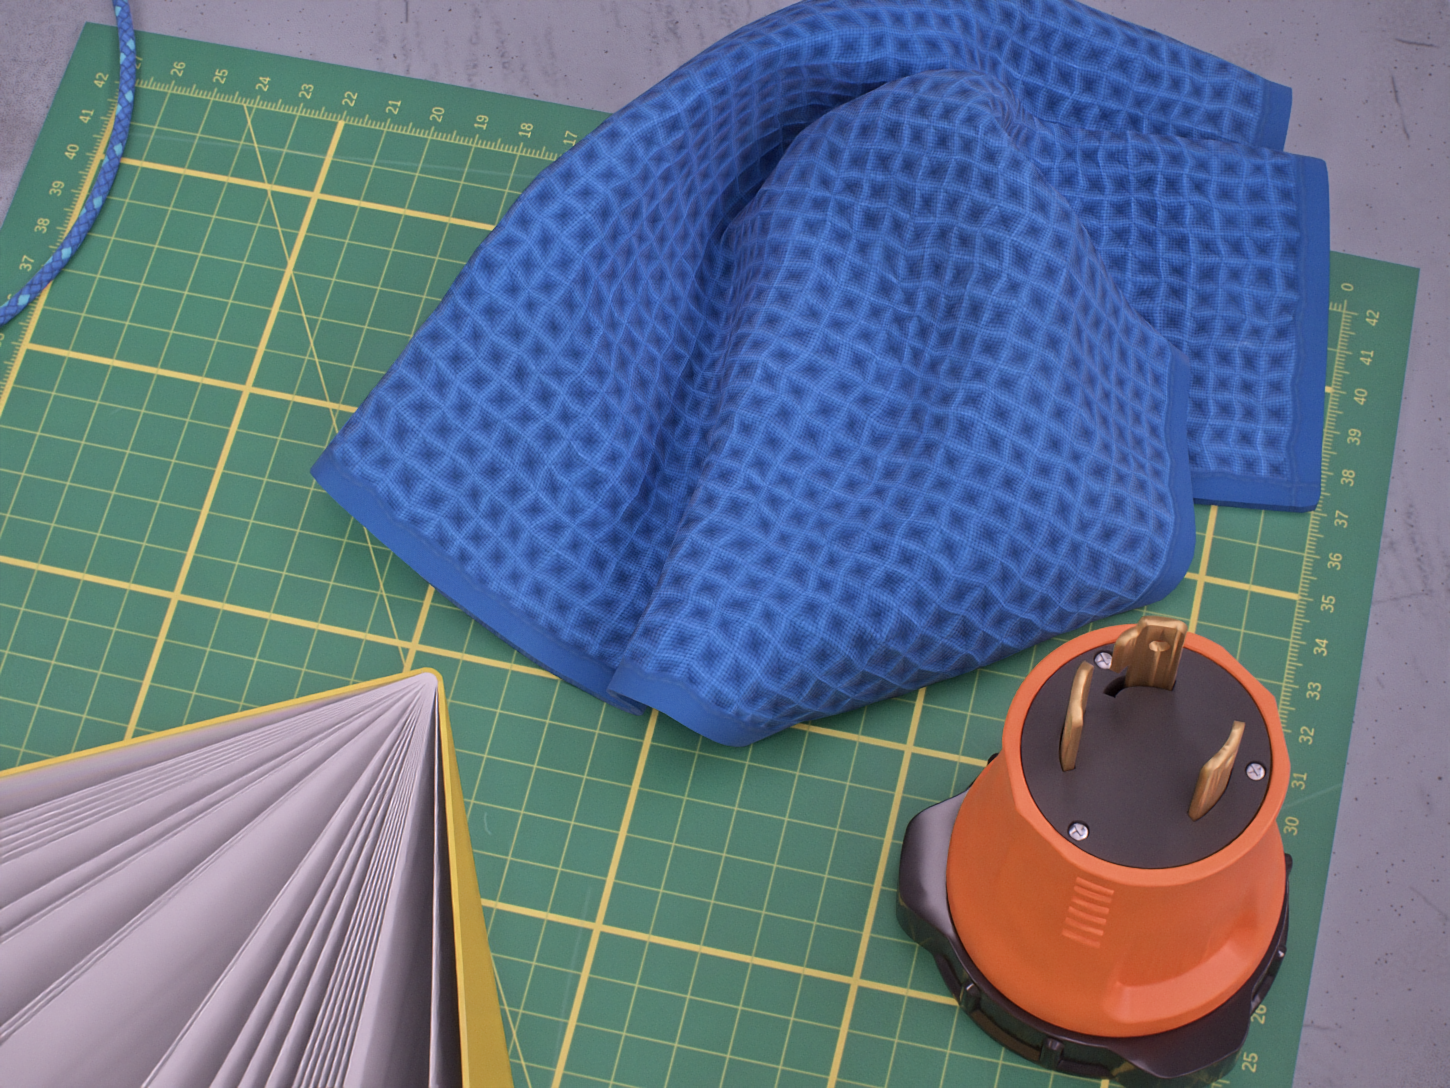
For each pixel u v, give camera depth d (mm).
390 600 678
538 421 672
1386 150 732
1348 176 729
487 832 653
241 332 710
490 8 753
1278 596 677
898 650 650
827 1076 628
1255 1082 626
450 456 670
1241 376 697
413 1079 461
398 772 430
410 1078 458
